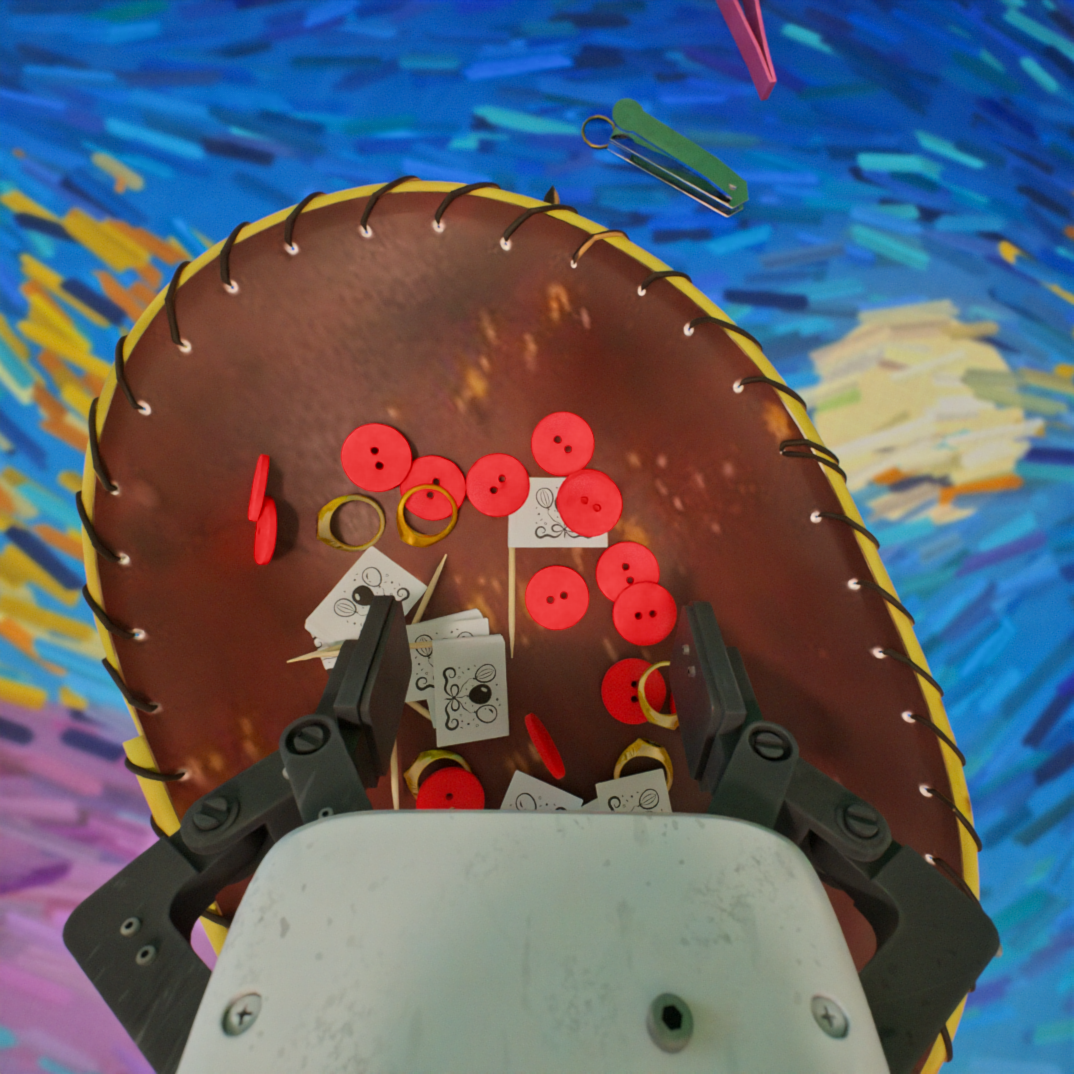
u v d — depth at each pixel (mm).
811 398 226
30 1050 193
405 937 88
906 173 235
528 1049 76
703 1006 82
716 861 100
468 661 203
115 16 222
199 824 113
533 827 104
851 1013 83
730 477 194
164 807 161
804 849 128
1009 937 214
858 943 178
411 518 211
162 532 175
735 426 188
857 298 230
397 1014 80
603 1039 78
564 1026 79
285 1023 79
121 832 200
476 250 183
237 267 173
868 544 178
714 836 104
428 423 205
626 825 105
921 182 235
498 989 82
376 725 139
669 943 88
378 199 175
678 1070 75
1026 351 232
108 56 221
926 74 239
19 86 218
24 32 220
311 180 221
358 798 115
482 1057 76
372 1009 80
